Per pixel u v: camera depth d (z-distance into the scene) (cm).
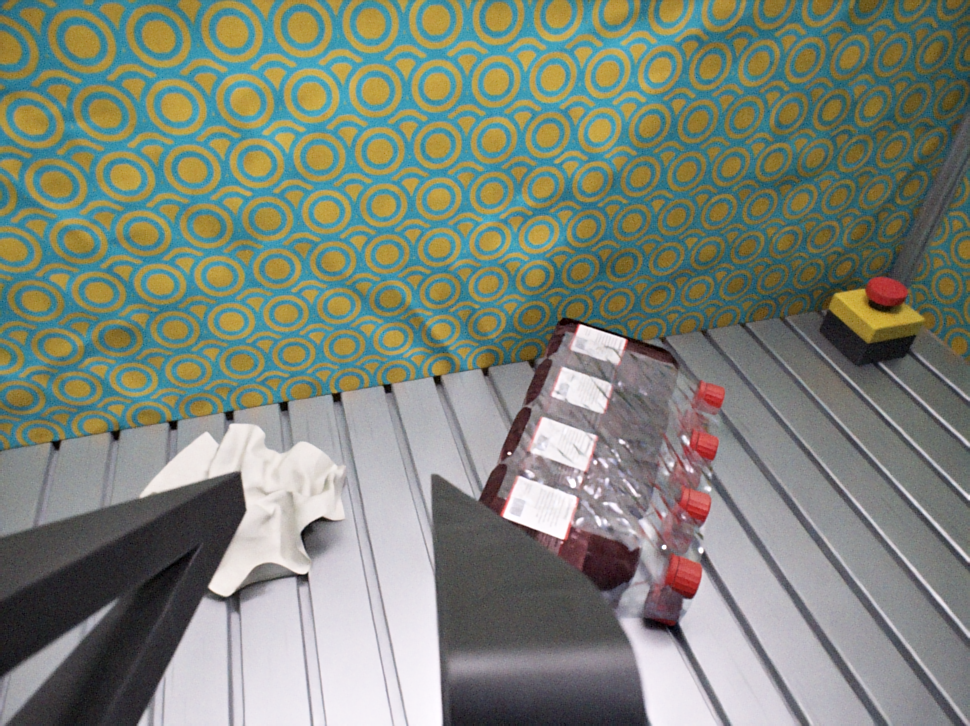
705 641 51.4
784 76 62.1
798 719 48.3
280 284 61.5
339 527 58.6
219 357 64.6
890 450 66.6
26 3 43.4
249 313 62.5
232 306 61.5
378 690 48.2
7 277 54.2
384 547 57.2
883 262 82.0
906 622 52.8
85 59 46.3
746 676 49.4
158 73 48.1
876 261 81.5
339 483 60.5
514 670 6.7
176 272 58.0
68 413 63.8
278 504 57.0
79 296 56.9
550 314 72.6
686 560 49.1
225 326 62.6
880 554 57.5
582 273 70.2
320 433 66.8
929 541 58.6
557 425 55.8
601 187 64.3
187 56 47.9
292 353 66.6
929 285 80.5
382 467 63.7
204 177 53.6
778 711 47.6
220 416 68.3
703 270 74.6
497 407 70.2
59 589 8.9
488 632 7.3
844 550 57.8
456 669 6.8
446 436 66.9
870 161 71.3
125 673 10.6
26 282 54.9
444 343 71.1
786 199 71.5
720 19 57.0
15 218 51.5
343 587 54.3
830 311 78.6
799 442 67.9
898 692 48.7
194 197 54.4
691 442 57.5
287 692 47.9
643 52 57.0
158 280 58.0
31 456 63.8
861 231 77.6
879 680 49.3
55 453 65.7
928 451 66.6
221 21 47.1
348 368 69.7
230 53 48.6
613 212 66.5
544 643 7.0
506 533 10.4
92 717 10.1
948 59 65.8
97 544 9.8
